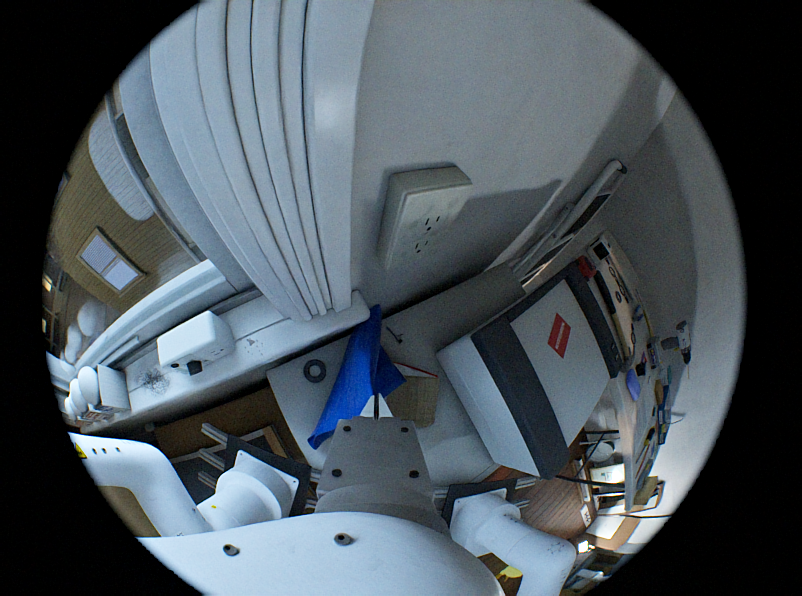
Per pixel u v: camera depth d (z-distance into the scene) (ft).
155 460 0.238
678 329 0.987
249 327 0.899
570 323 1.150
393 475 0.338
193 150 0.183
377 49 0.206
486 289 1.783
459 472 1.160
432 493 0.286
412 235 0.681
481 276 1.828
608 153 0.918
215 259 0.653
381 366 1.308
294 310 0.841
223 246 0.633
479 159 0.610
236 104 0.169
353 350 1.110
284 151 0.280
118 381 0.458
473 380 1.117
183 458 1.016
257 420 1.490
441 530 0.191
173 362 0.576
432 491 0.290
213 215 0.343
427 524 0.194
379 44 0.196
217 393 1.447
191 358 0.639
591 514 2.084
